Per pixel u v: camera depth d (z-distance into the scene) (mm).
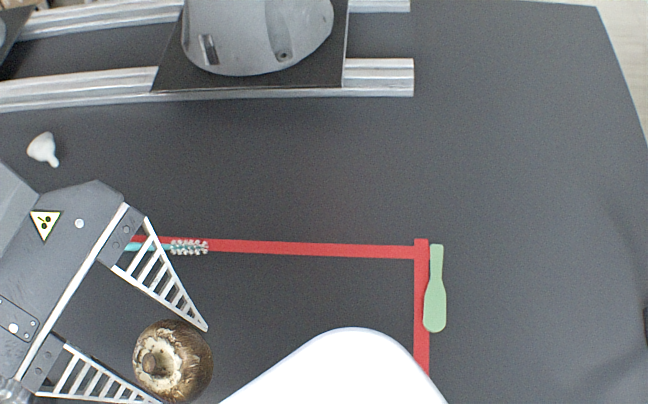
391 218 709
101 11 960
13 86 875
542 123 772
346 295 657
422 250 680
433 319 626
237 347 632
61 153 825
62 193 328
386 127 790
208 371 351
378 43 889
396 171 748
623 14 2093
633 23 2058
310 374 269
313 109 821
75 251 327
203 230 724
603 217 679
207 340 640
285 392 265
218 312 659
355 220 712
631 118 765
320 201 732
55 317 325
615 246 655
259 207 735
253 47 775
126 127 839
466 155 752
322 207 727
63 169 806
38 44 998
